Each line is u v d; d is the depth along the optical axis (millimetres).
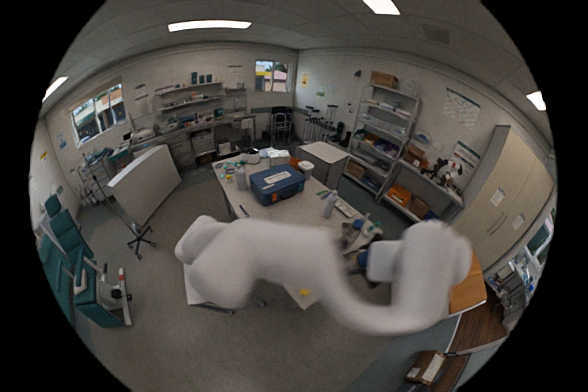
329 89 2736
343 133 2926
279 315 1000
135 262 982
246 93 2895
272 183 1028
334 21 1044
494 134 599
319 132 3231
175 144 2090
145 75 1282
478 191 820
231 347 670
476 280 412
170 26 642
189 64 1750
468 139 1033
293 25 1331
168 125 1979
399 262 200
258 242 167
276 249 155
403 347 573
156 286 896
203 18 780
